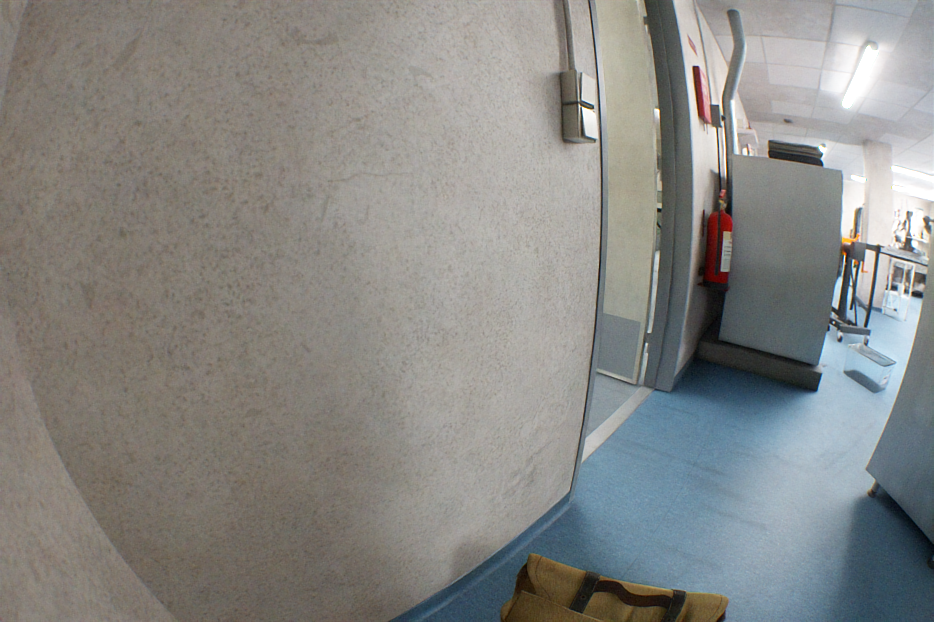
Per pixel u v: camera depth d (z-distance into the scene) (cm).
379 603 56.6
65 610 7.5
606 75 151.2
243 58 27.3
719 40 194.5
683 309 156.3
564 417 87.9
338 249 41.4
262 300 36.1
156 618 21.8
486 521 74.8
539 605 54.0
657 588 47.4
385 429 51.1
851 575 41.1
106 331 23.5
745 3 128.7
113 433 24.3
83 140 17.6
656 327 168.3
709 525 83.7
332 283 41.7
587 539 89.2
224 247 31.9
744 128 252.2
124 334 25.1
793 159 141.9
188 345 30.6
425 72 43.4
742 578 60.5
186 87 24.1
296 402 40.9
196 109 25.8
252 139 31.2
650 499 101.1
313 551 44.9
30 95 10.9
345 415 46.1
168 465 29.3
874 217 266.0
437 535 64.1
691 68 134.5
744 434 124.2
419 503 58.8
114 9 14.2
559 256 72.3
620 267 173.4
